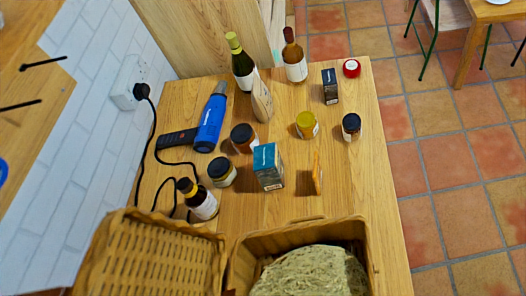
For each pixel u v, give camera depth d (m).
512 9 1.894
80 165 0.904
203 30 1.324
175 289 0.696
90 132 0.946
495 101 2.326
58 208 0.832
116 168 1.038
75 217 0.879
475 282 1.651
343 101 1.332
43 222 0.793
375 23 2.773
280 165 1.079
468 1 1.936
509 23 2.834
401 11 2.879
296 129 1.246
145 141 1.196
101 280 0.579
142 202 1.070
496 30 2.774
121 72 1.079
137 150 1.147
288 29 1.192
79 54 0.931
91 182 0.937
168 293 0.680
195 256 0.758
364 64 1.456
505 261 1.712
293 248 0.984
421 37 2.692
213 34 1.348
